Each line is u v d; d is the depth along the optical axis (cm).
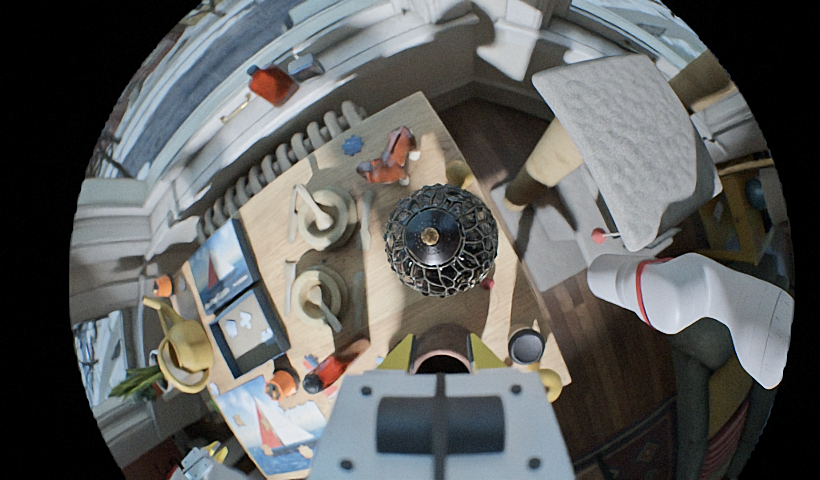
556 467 9.7
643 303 38.3
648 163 33.7
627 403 135.5
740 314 17.5
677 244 125.2
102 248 53.1
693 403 93.9
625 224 35.4
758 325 13.4
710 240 106.0
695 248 123.6
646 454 135.7
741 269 91.1
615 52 61.8
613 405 136.4
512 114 129.3
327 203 64.4
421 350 51.9
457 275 36.1
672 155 32.8
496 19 65.9
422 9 60.1
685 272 30.0
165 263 106.4
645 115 32.9
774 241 105.8
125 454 56.9
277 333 67.8
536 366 62.3
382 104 107.9
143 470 93.4
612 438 137.3
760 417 57.2
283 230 68.0
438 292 39.9
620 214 35.4
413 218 33.3
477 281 41.3
